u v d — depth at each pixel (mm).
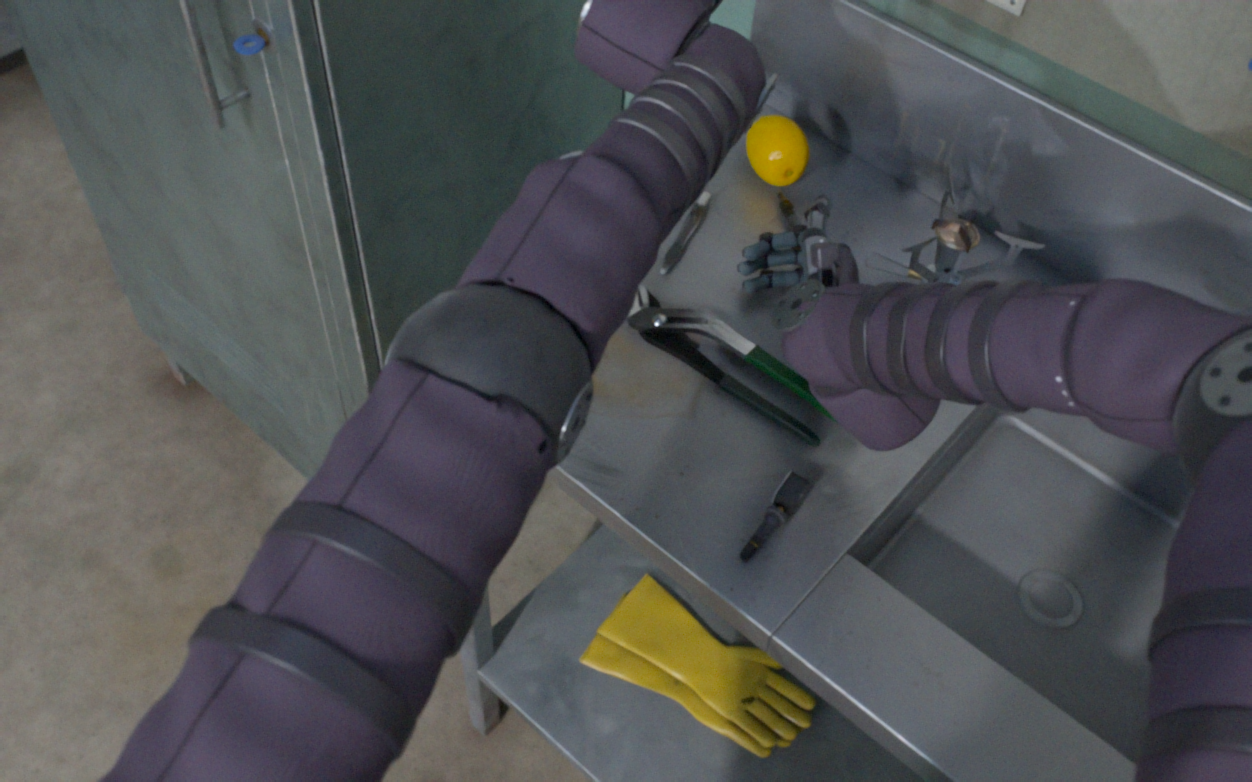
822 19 1155
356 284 1252
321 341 1390
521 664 1531
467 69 1194
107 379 2062
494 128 1284
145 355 2100
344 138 1111
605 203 586
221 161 1278
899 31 1101
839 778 1460
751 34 1230
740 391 1005
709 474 963
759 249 1062
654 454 972
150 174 1462
